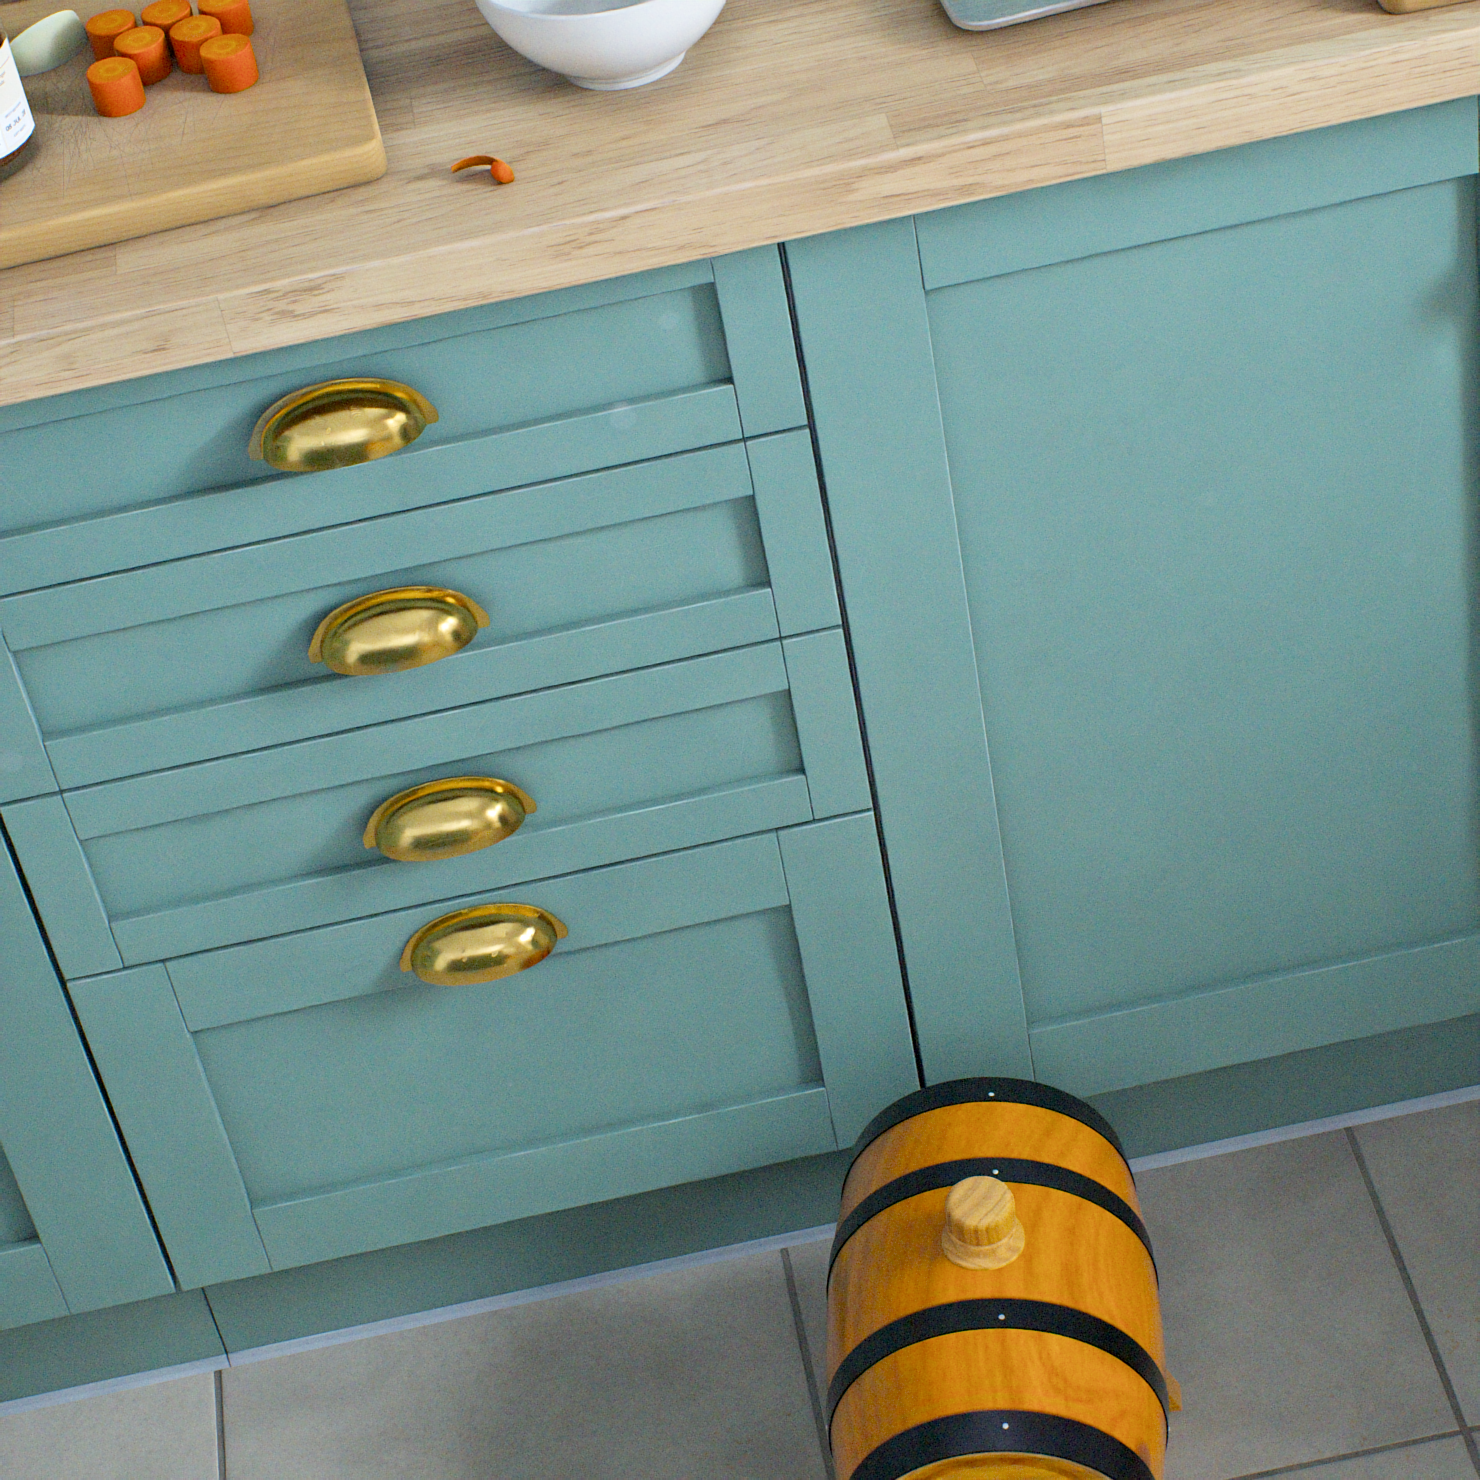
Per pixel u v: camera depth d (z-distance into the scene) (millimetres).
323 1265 2449
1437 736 2213
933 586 2073
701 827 2163
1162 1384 2123
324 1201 2317
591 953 2226
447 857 2112
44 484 1951
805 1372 2418
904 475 2020
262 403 1939
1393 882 2286
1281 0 1896
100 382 1859
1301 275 1983
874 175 1848
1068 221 1930
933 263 1935
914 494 2030
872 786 2189
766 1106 2321
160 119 1937
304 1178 2313
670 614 2058
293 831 2130
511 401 1961
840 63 1916
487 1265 2472
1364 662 2167
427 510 1989
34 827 2089
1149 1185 2494
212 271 1855
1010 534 2067
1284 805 2231
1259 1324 2388
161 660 2037
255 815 2118
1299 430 2050
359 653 2015
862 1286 2145
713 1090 2316
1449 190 1962
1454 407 2056
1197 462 2054
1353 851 2264
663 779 2146
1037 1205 2144
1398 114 1918
